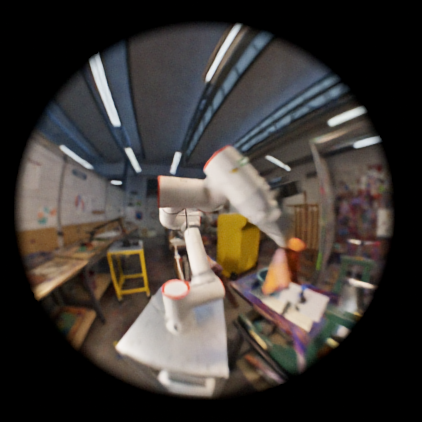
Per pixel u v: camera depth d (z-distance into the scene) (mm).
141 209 5386
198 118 2001
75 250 769
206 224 6438
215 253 3246
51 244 552
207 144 4395
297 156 3109
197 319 360
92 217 1555
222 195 230
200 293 352
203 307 440
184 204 248
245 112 2606
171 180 228
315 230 1469
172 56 901
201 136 3505
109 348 331
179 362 153
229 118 2816
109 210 2233
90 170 1374
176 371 126
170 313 299
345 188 1676
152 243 4172
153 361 140
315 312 225
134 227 3127
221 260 2038
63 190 790
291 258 212
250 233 1928
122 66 909
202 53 956
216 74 665
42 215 461
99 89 522
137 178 5302
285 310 278
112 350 326
